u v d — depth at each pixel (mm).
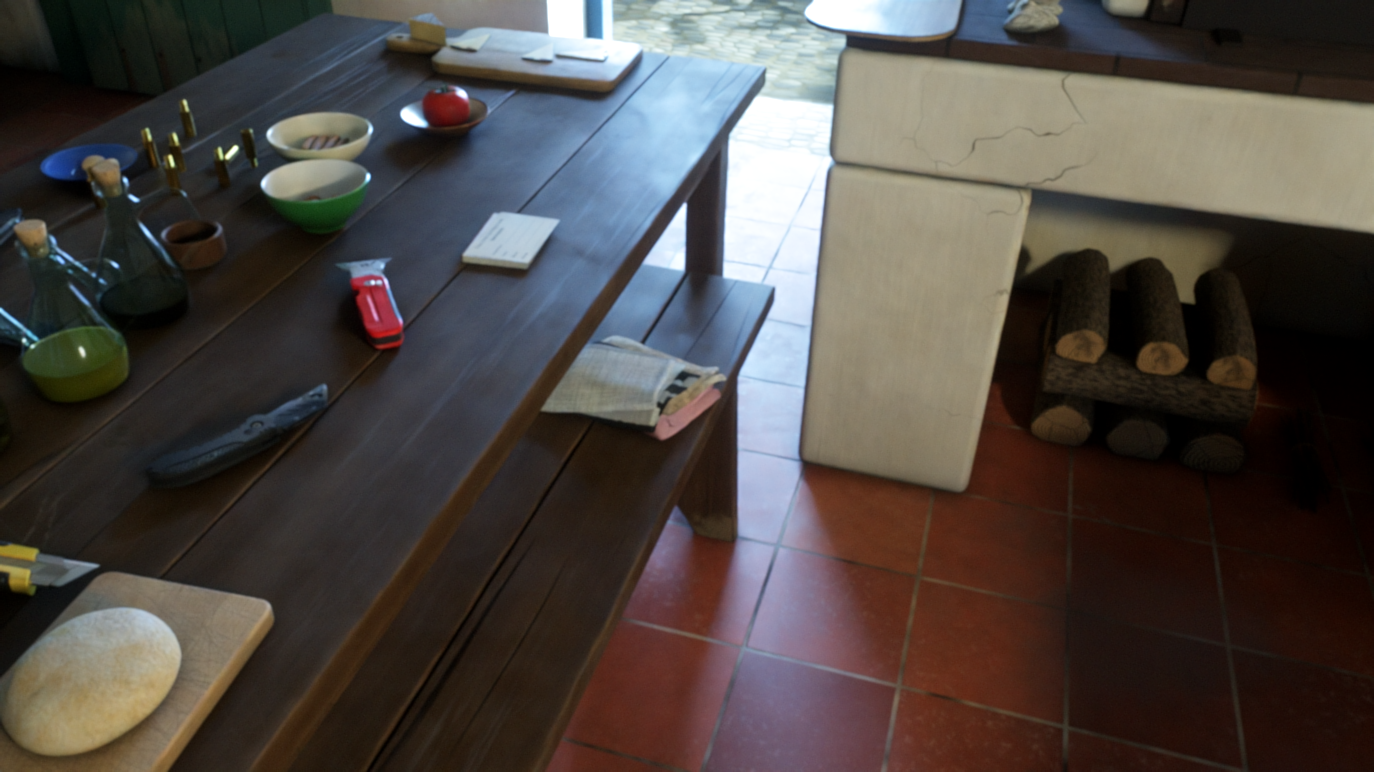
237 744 711
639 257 1304
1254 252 2527
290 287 1187
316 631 790
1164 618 1848
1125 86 1605
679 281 1842
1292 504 2095
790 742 1629
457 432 984
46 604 807
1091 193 1704
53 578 807
